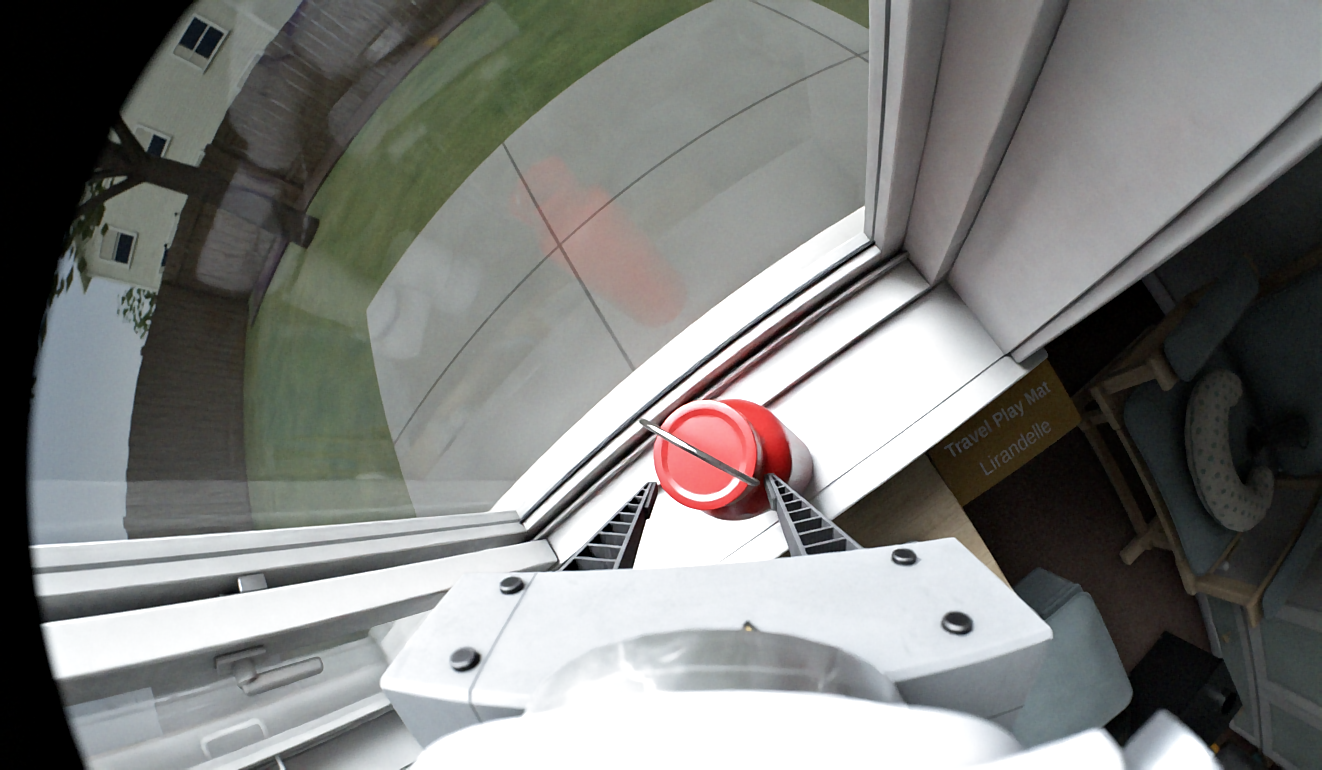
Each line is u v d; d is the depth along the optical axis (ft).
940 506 2.046
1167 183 0.359
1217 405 1.957
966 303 1.270
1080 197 0.554
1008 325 1.122
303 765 0.853
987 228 0.892
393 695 0.169
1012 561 3.978
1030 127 0.527
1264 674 2.215
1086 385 3.735
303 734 0.889
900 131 0.669
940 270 1.169
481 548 1.212
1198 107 0.216
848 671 0.173
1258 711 2.360
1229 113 0.179
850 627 0.249
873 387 1.332
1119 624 3.734
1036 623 0.233
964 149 0.660
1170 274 3.185
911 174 0.850
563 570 0.394
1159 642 3.554
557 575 0.302
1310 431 1.539
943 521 2.043
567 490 1.348
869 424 1.333
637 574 0.309
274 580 0.460
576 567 0.422
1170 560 3.624
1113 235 0.544
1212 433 1.977
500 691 0.184
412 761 1.502
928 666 0.213
